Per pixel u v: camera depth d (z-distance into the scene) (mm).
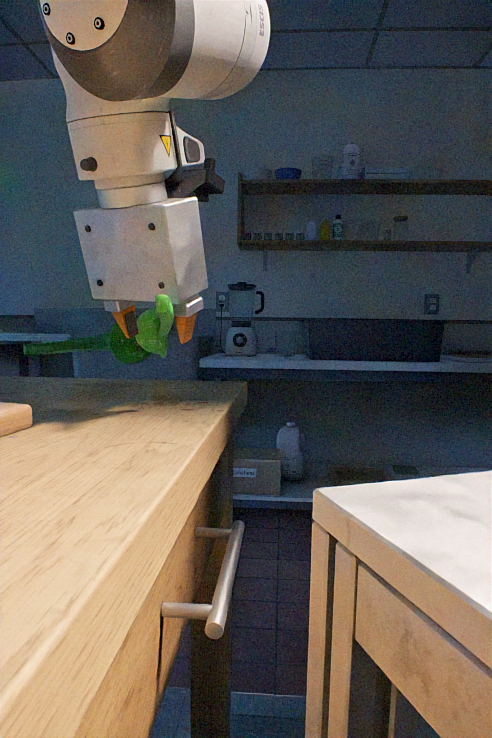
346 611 201
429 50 2460
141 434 366
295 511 2480
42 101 2807
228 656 759
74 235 2858
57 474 260
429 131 2657
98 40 255
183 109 2750
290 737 1064
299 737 1064
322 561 222
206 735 756
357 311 2769
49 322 2895
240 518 2376
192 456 309
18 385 678
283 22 2263
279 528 2262
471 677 135
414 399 2785
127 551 177
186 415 453
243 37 324
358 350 2194
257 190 2674
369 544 184
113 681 224
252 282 2801
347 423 2825
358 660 201
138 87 281
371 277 2747
